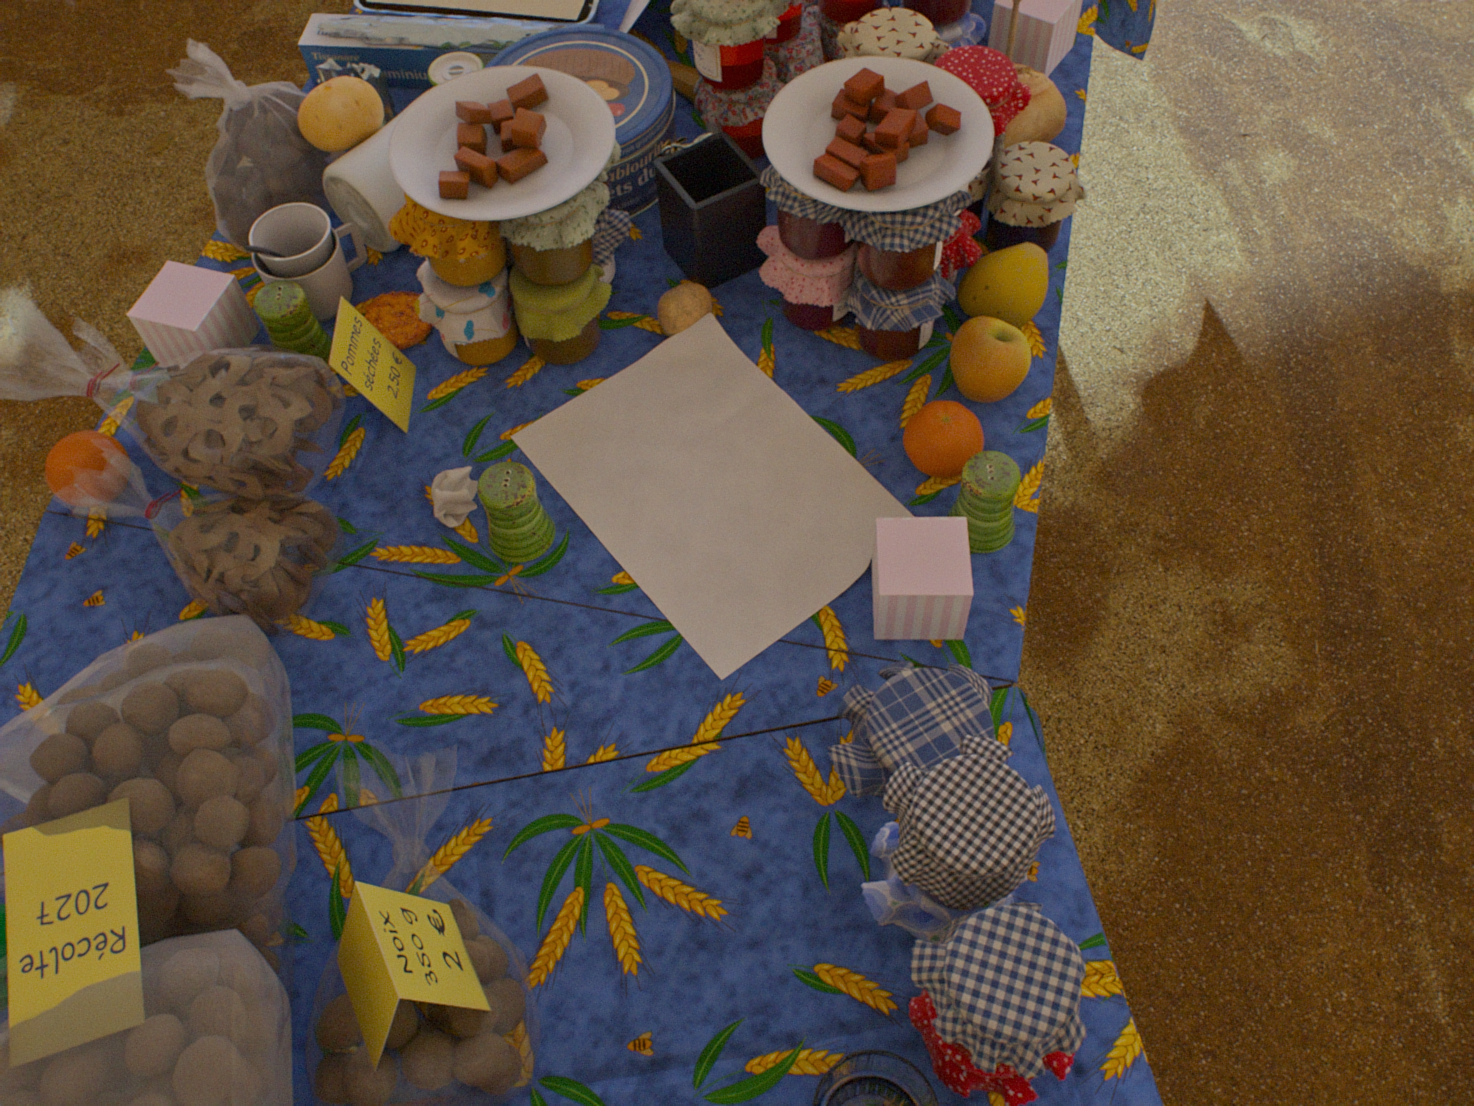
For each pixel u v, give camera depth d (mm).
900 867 736
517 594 1017
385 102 1301
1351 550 1895
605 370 1135
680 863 892
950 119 1003
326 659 989
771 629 988
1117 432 2026
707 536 1035
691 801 916
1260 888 1631
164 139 2485
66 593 1029
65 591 1031
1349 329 2123
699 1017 836
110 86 2581
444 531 1049
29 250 2336
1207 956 1589
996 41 1320
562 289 1070
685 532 1038
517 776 933
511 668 979
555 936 868
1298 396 2052
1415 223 2247
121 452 1059
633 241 1220
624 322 1165
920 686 882
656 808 914
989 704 902
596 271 1105
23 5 2738
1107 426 2033
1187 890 1633
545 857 898
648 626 994
